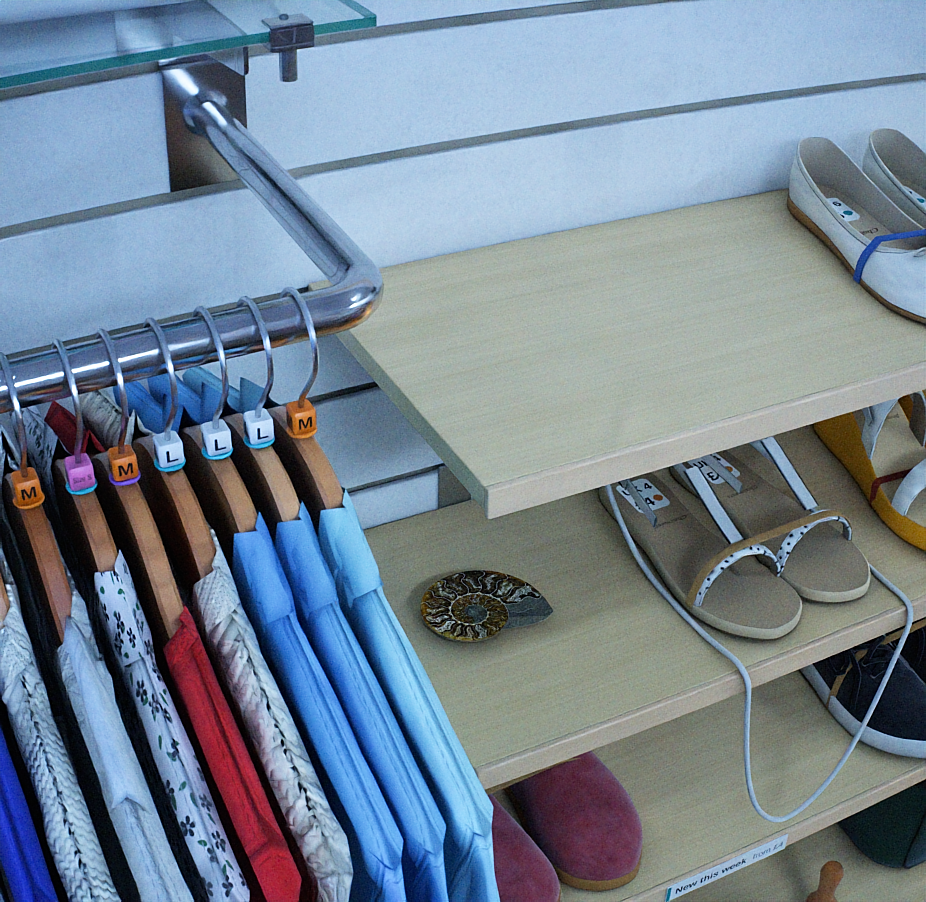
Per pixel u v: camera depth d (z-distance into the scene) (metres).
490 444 0.893
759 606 1.128
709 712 1.393
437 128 1.052
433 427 0.908
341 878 0.629
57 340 0.672
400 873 0.641
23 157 0.912
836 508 1.263
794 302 1.062
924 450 1.279
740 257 1.122
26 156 0.913
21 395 0.657
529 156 1.104
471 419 0.916
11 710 0.649
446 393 0.942
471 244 1.124
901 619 1.153
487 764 0.999
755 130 1.197
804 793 1.301
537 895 1.149
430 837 0.652
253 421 0.742
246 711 0.677
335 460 1.175
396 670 0.697
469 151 1.076
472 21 1.030
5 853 0.603
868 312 1.053
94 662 0.662
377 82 1.008
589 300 1.054
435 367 0.969
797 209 1.182
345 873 0.630
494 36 1.032
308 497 0.762
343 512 0.728
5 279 0.953
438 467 1.231
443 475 1.235
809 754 1.344
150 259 0.999
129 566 0.748
